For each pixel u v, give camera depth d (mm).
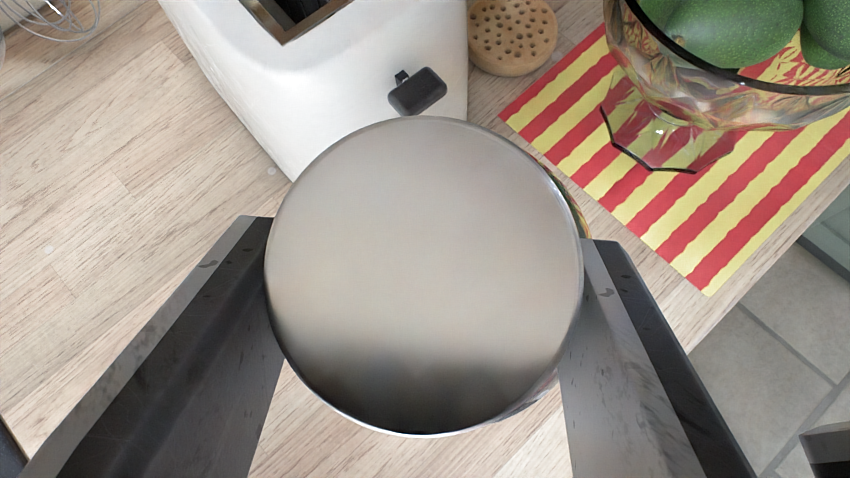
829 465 64
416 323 75
